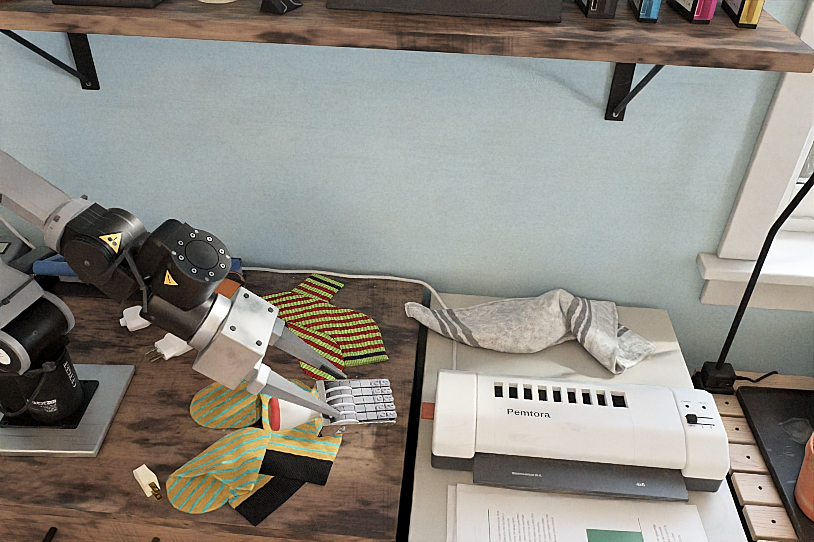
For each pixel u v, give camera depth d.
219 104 0.957
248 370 0.656
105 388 0.867
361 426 0.722
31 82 0.962
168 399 0.869
